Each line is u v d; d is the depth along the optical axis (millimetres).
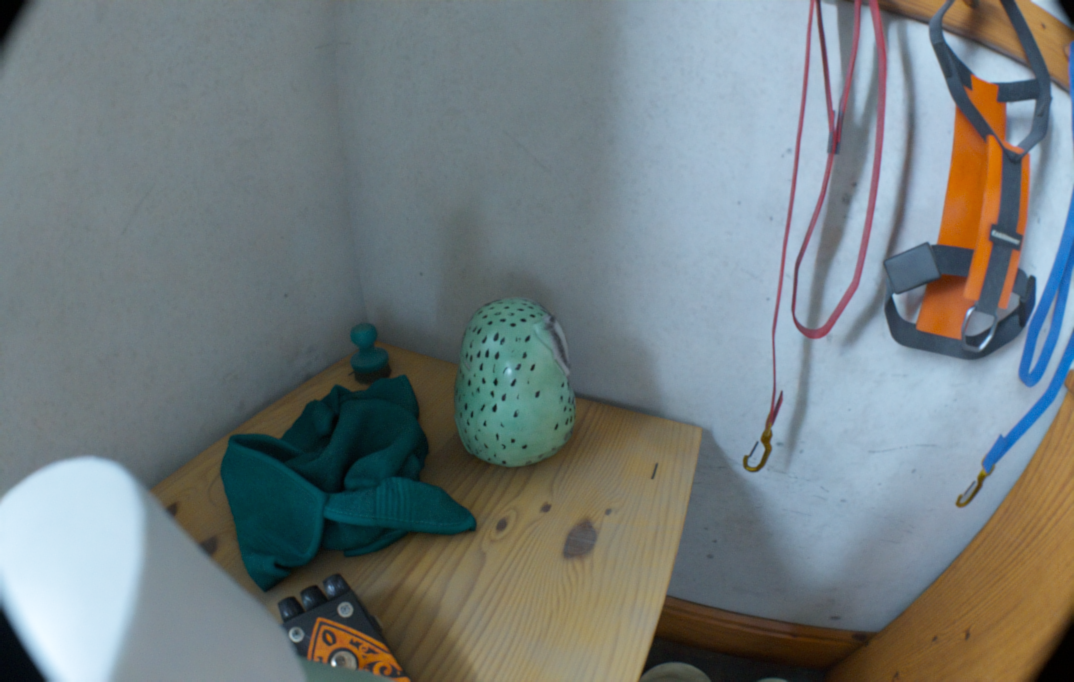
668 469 410
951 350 264
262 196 455
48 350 216
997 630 179
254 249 463
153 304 341
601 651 239
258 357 496
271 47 393
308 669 61
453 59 425
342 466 343
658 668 613
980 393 294
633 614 266
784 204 344
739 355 427
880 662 393
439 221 533
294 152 483
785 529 490
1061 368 181
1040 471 221
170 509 310
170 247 350
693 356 454
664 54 333
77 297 248
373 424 412
